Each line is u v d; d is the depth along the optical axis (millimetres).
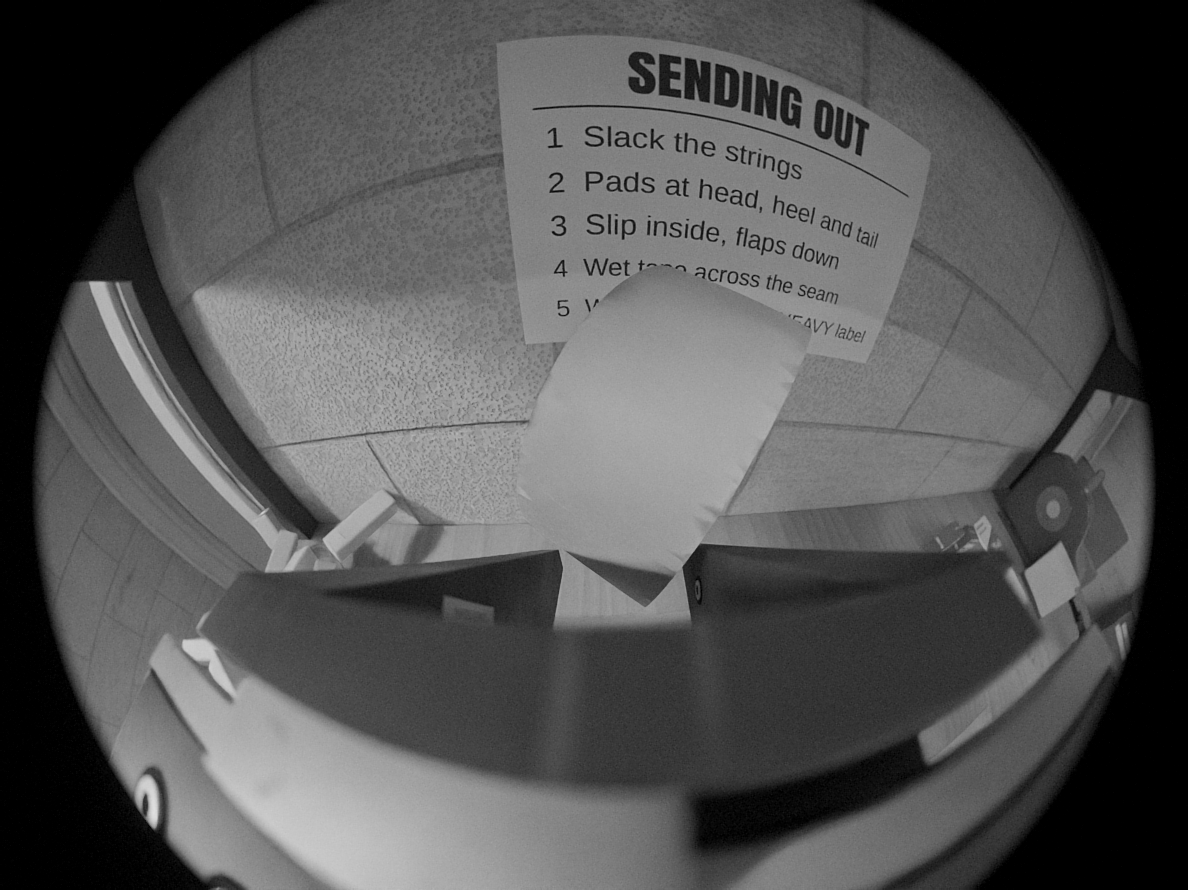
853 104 60
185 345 133
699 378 65
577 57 68
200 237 76
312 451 280
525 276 178
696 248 164
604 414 72
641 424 69
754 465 333
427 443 287
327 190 104
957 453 324
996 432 281
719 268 174
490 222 149
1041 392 193
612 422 72
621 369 71
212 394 185
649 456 69
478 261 168
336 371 213
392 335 199
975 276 123
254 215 92
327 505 357
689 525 68
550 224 152
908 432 292
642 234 159
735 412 63
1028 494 294
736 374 64
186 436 209
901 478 367
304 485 322
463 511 375
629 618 317
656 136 109
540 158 119
